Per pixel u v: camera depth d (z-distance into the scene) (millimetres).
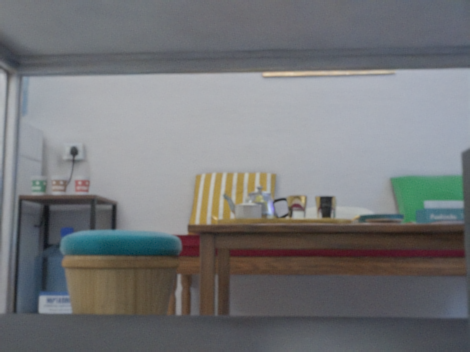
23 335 1057
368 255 2352
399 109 2876
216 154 2928
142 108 2990
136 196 2937
